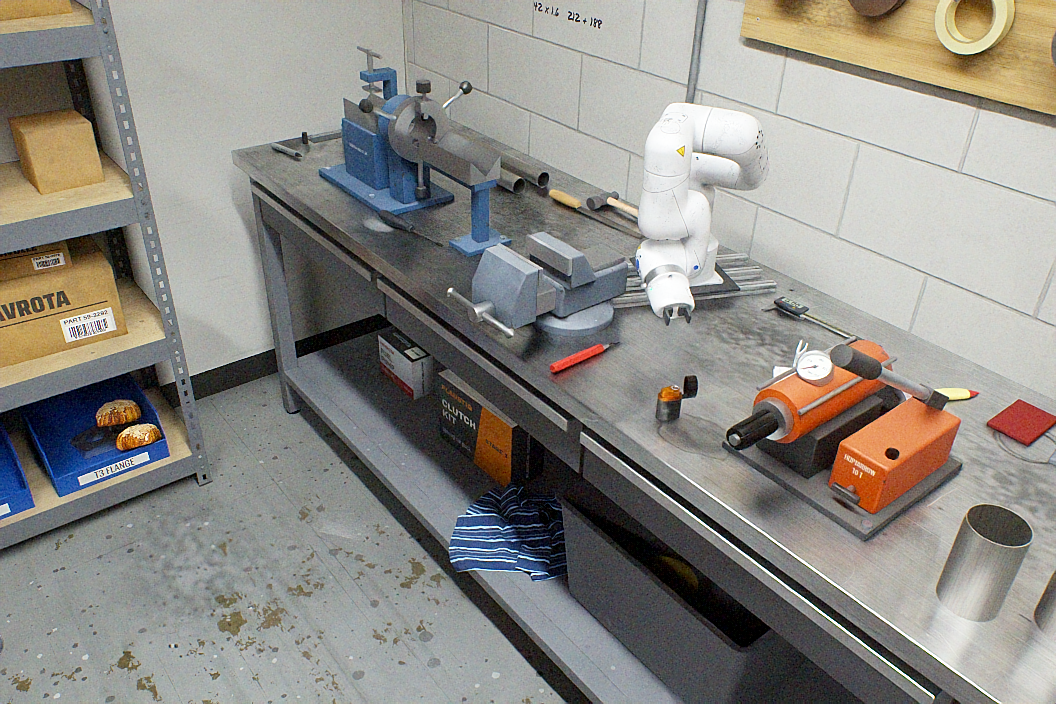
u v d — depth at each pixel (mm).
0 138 2246
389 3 2756
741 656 1580
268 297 2682
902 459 1205
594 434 1497
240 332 2943
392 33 2808
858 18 1578
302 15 2598
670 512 1416
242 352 2982
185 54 2439
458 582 2299
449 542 2174
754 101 1840
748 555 1265
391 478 2372
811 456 1271
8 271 2126
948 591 1101
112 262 2568
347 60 2752
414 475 2385
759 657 1641
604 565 1848
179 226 2647
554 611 1998
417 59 2826
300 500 2548
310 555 2366
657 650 1807
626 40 2074
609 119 2205
